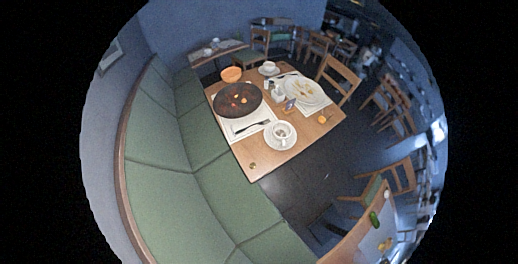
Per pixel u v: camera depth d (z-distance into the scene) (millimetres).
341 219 947
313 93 631
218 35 1232
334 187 1125
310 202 1076
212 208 653
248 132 535
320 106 604
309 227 945
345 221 954
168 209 325
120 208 102
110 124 159
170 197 384
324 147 1305
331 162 1235
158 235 185
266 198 693
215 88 655
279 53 1906
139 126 358
